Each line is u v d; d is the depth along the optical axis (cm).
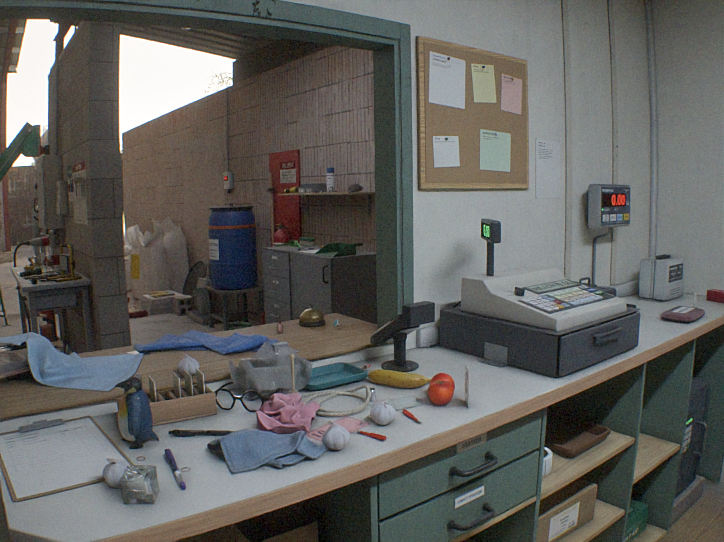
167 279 729.3
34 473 89.0
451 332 168.6
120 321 367.4
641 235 252.9
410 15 160.0
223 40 573.5
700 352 242.2
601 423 181.1
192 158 738.7
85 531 74.1
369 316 445.0
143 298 683.5
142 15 118.1
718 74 223.8
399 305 168.2
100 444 103.0
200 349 156.2
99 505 81.7
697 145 237.0
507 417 123.3
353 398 131.2
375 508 106.7
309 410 118.5
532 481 137.5
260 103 576.5
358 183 457.4
